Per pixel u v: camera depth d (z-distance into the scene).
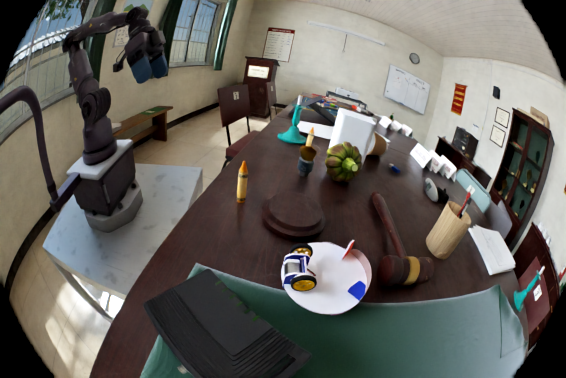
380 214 0.396
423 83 3.711
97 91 0.268
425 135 4.377
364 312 0.218
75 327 0.268
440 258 0.313
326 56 4.028
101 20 0.151
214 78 3.527
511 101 1.041
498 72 1.173
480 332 0.118
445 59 3.030
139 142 2.065
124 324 0.126
